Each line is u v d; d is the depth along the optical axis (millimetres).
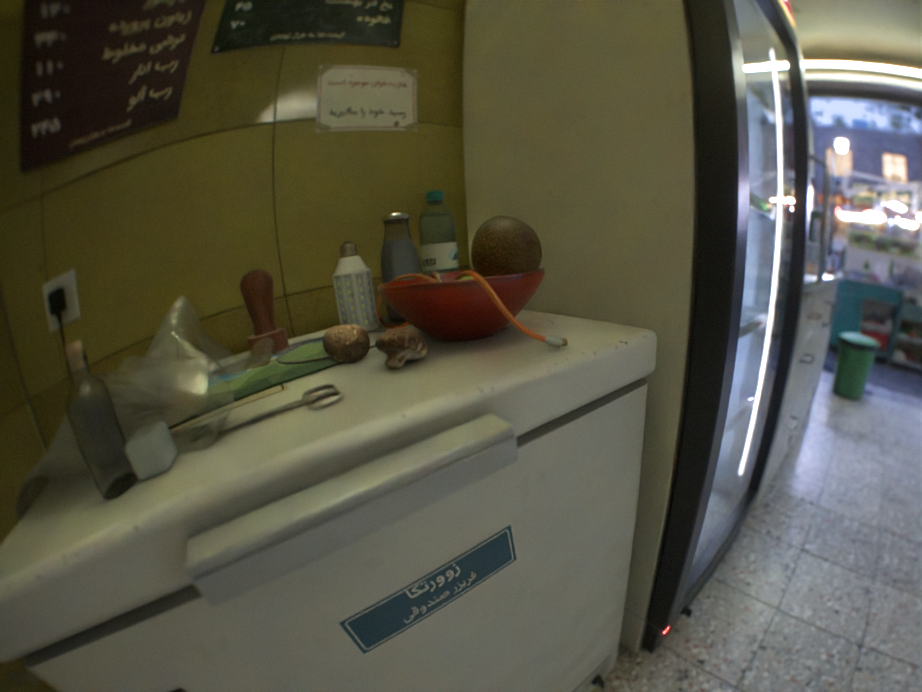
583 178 461
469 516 273
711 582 983
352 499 164
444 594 272
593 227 481
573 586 434
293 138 407
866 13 774
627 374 377
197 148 279
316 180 470
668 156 366
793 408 1191
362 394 239
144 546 91
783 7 392
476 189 636
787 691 611
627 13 302
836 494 1293
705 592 951
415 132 565
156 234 281
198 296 379
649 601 669
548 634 427
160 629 92
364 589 213
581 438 354
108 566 67
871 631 691
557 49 395
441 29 488
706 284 395
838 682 586
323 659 192
